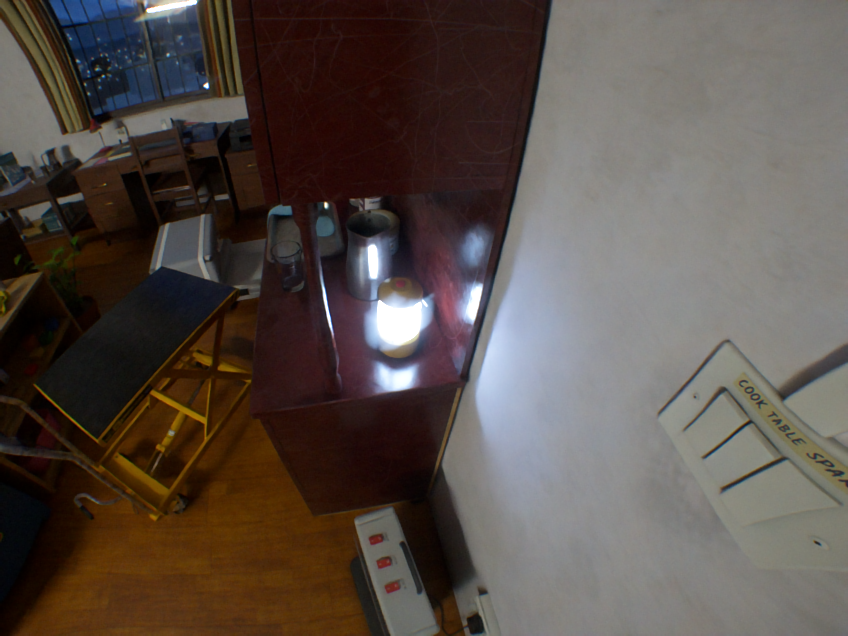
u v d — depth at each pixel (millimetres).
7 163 2204
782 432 154
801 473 144
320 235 1125
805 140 136
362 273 843
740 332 186
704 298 214
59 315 1553
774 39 140
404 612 676
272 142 351
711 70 171
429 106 355
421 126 369
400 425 819
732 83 161
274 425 723
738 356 183
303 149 364
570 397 399
